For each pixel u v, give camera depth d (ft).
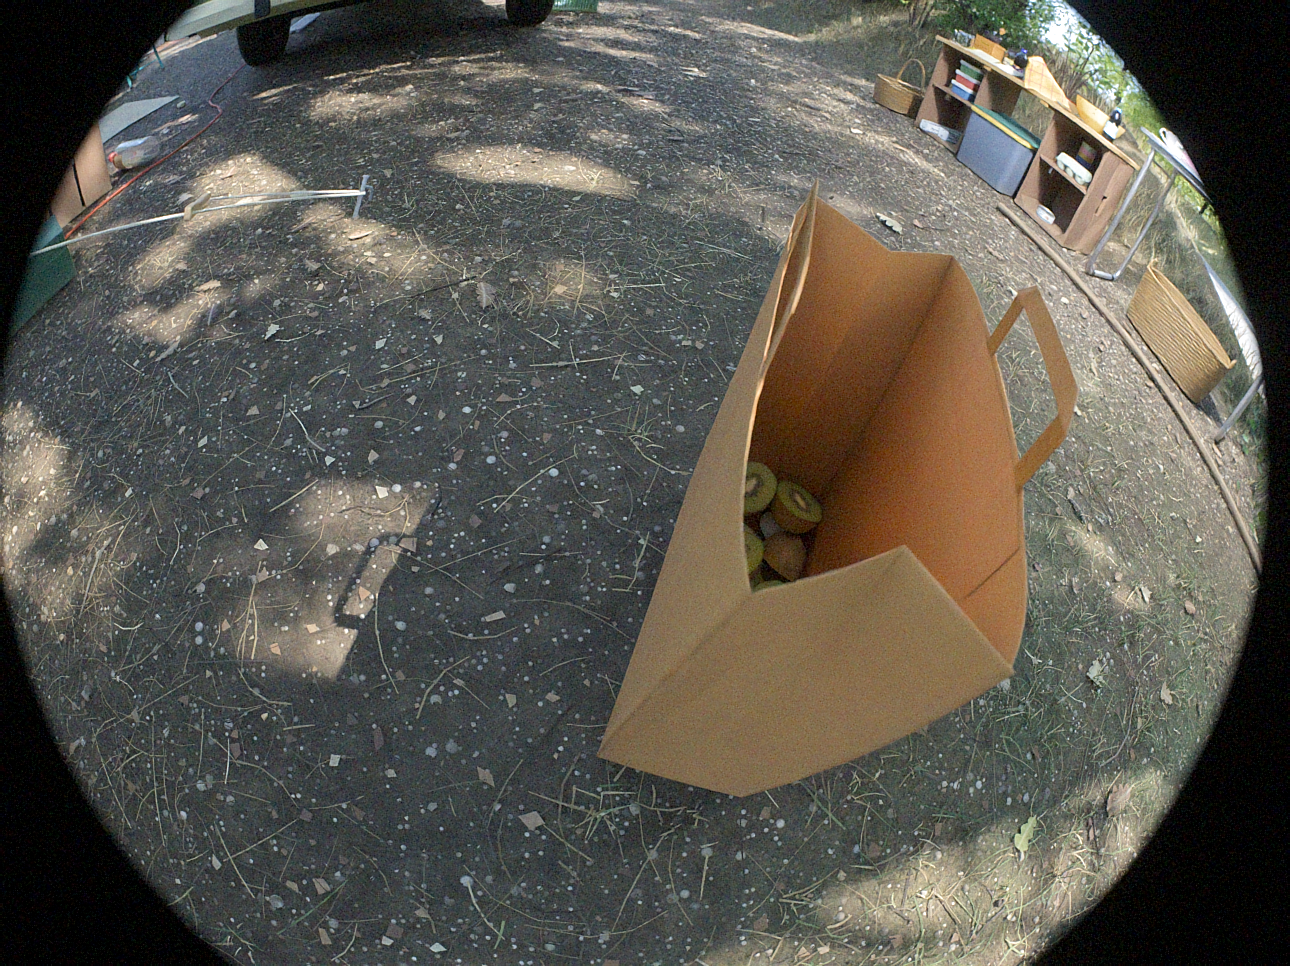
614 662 1.776
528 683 1.690
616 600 1.906
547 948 1.185
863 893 1.362
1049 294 4.199
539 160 3.765
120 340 2.240
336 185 3.325
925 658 0.690
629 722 1.138
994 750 1.695
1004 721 1.771
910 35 9.304
